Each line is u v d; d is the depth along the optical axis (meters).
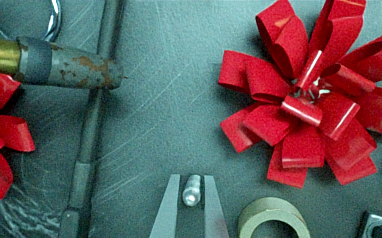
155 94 0.231
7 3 0.236
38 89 0.242
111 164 0.242
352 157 0.186
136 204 0.244
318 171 0.224
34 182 0.252
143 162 0.239
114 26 0.214
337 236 0.228
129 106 0.235
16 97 0.245
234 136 0.207
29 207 0.255
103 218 0.248
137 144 0.237
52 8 0.225
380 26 0.207
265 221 0.233
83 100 0.238
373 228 0.215
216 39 0.221
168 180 0.238
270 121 0.192
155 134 0.235
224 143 0.229
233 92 0.224
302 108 0.179
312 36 0.203
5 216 0.259
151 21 0.225
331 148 0.197
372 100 0.183
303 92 0.213
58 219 0.253
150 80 0.230
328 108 0.189
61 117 0.242
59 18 0.228
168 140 0.234
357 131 0.183
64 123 0.242
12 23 0.237
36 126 0.246
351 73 0.171
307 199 0.227
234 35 0.219
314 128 0.196
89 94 0.221
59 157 0.246
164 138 0.234
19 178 0.253
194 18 0.221
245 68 0.191
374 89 0.188
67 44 0.234
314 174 0.224
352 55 0.189
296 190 0.227
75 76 0.169
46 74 0.160
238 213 0.235
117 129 0.238
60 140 0.245
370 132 0.216
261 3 0.214
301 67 0.200
